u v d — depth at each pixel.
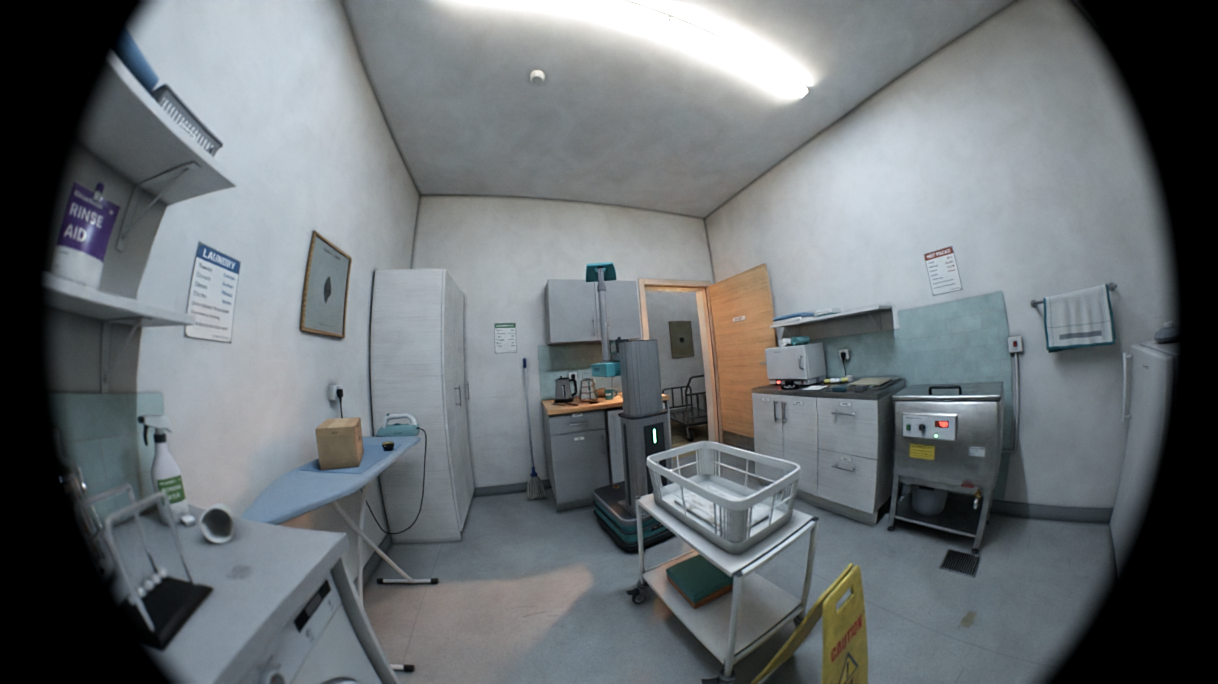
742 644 0.616
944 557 0.690
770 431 2.075
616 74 1.530
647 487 1.571
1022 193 0.638
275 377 0.748
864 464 1.311
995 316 0.900
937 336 1.271
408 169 2.133
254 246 0.626
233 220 0.505
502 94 1.587
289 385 0.829
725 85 1.598
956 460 0.826
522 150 2.194
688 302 5.490
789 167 2.345
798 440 1.812
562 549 1.575
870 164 1.599
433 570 1.242
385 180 1.730
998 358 0.877
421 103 1.495
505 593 1.140
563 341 2.528
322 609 0.273
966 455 0.781
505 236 2.807
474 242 2.693
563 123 1.944
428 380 1.723
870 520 1.234
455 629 0.840
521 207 2.907
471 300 2.610
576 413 2.183
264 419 0.653
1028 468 0.584
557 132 2.035
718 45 1.241
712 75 1.522
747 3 0.978
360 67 1.035
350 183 1.268
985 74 0.587
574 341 2.561
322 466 0.754
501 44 1.213
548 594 1.155
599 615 1.008
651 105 1.813
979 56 0.562
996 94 0.580
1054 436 0.470
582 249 3.066
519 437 2.567
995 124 0.668
